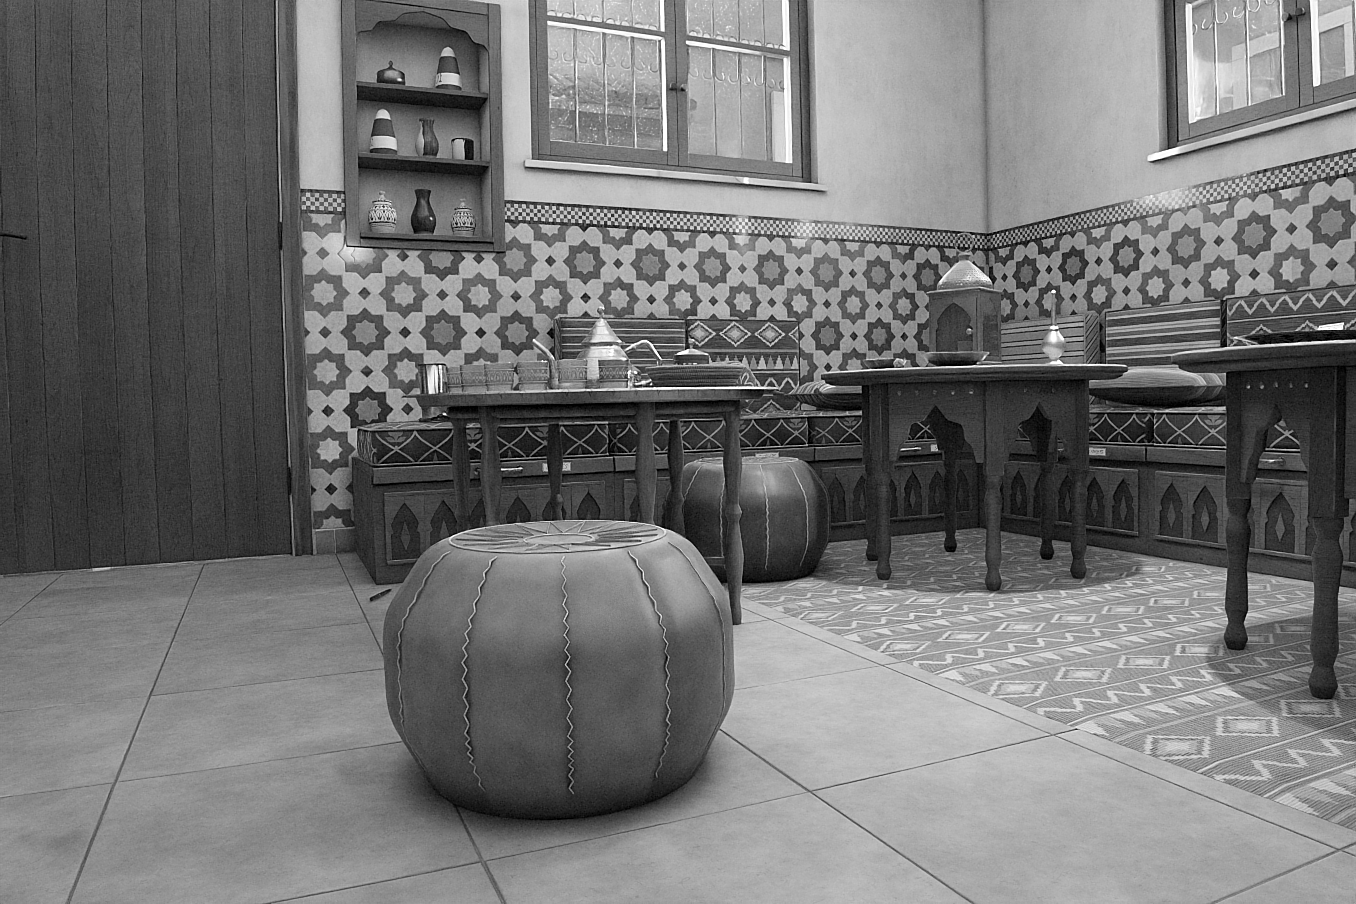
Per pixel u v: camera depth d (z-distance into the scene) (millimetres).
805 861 962
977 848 977
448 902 893
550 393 1652
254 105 2941
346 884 928
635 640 1048
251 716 1450
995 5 4034
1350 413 1345
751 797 1126
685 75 3597
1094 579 2346
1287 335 1439
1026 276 3954
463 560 1108
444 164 3217
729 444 1977
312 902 893
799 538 2412
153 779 1196
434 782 1125
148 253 2837
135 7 2788
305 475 3037
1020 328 3846
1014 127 3975
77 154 2745
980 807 1076
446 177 3351
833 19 3792
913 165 3978
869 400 2663
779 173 3780
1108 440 2814
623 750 1048
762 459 2653
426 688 1064
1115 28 3462
